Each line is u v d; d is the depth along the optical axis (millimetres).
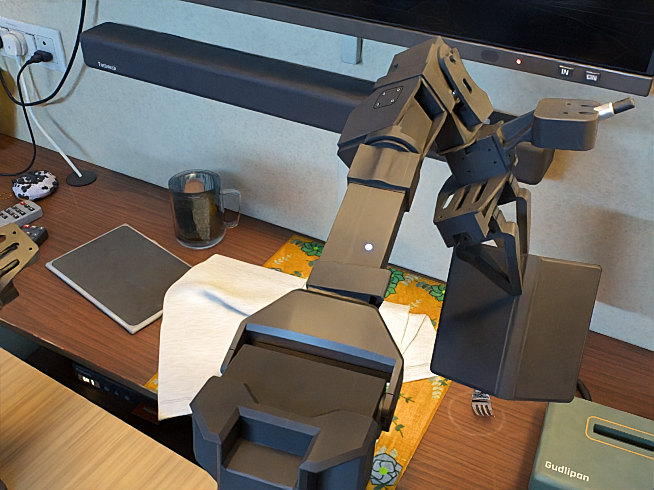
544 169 899
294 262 1221
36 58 1334
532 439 930
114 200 1370
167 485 834
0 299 737
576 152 960
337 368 409
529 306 632
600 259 1028
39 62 1343
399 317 1087
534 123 546
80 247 1234
